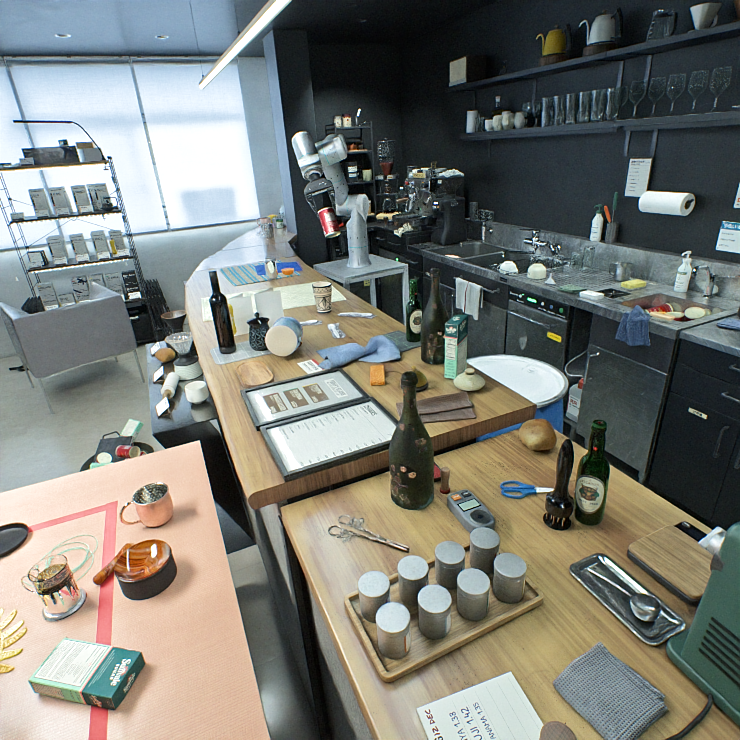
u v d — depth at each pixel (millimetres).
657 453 2188
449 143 4037
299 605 1212
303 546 950
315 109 4300
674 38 2072
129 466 1562
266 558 1834
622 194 2694
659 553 846
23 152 3777
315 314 2104
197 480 1471
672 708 646
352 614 788
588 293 2379
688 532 895
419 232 3877
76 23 3023
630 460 2316
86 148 3966
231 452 1196
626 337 2179
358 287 4477
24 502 1428
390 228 4130
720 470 1936
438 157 4228
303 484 1078
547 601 804
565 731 376
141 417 3338
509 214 3567
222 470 2482
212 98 4423
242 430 1265
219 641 981
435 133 4187
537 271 2735
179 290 4989
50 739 833
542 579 845
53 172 4153
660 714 637
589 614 778
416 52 4173
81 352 3462
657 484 2225
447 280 3442
